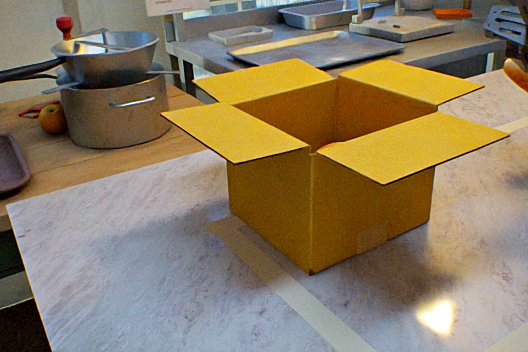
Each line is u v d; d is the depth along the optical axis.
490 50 1.440
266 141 0.555
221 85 0.752
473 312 0.552
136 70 1.078
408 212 0.677
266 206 0.665
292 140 0.558
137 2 1.674
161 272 0.643
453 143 0.544
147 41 1.178
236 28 1.660
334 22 1.700
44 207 0.809
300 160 0.567
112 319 0.571
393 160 0.515
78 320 0.572
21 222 0.771
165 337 0.543
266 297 0.591
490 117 1.058
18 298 1.821
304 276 0.622
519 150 0.909
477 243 0.665
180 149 1.081
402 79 0.730
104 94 1.044
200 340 0.536
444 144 0.543
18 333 1.684
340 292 0.593
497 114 1.071
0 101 1.563
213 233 0.717
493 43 1.436
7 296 1.797
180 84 1.854
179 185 0.854
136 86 1.063
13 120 1.301
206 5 1.614
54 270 0.658
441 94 0.665
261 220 0.688
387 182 0.473
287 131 0.771
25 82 1.581
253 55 1.410
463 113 1.085
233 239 0.700
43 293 0.617
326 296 0.588
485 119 1.049
